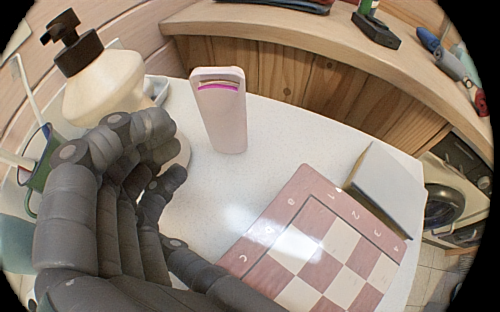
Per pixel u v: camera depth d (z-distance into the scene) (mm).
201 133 209
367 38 207
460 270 442
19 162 78
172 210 168
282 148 191
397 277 110
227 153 194
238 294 60
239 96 121
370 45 194
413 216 111
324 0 222
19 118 119
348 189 147
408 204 118
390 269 84
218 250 148
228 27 251
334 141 191
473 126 116
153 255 74
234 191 173
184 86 255
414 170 162
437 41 178
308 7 245
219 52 346
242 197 170
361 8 243
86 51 61
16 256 70
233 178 180
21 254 77
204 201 171
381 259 89
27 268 81
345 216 109
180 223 162
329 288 87
